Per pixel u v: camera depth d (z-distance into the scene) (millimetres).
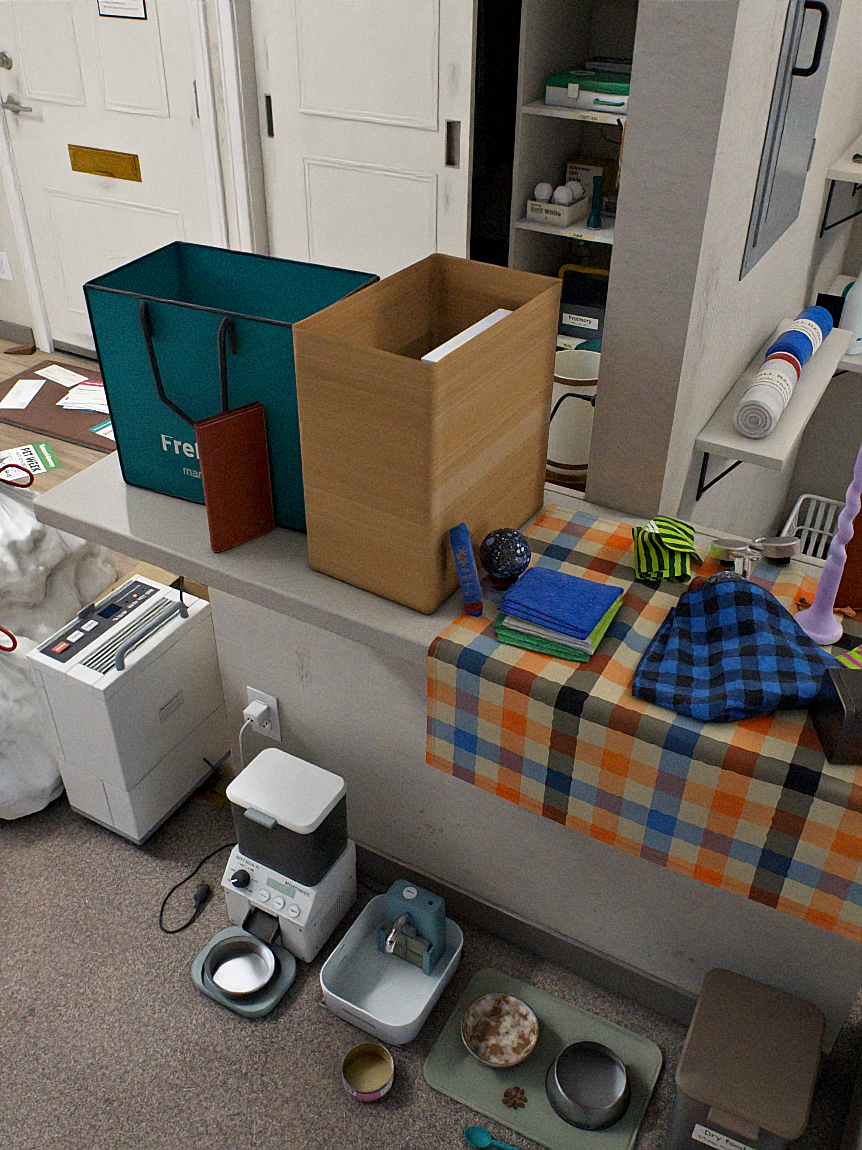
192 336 1280
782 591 1282
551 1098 1660
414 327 1352
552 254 3522
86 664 1856
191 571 1345
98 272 3776
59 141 3540
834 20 1470
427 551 1185
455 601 1264
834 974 1553
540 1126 1632
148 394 1368
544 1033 1764
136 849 2084
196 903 1965
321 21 2868
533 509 1420
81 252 3767
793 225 1711
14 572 2368
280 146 3147
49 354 4111
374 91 2900
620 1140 1615
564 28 3076
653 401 1334
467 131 2826
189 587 2604
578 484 1690
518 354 1217
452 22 2689
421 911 1790
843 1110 1658
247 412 1270
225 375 1269
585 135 3435
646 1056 1731
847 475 2762
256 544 1362
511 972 1865
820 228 1990
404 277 1292
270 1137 1615
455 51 2725
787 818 1055
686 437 1438
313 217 3222
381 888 2014
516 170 3085
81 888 2002
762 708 1078
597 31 3244
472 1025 1760
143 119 3313
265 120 3169
